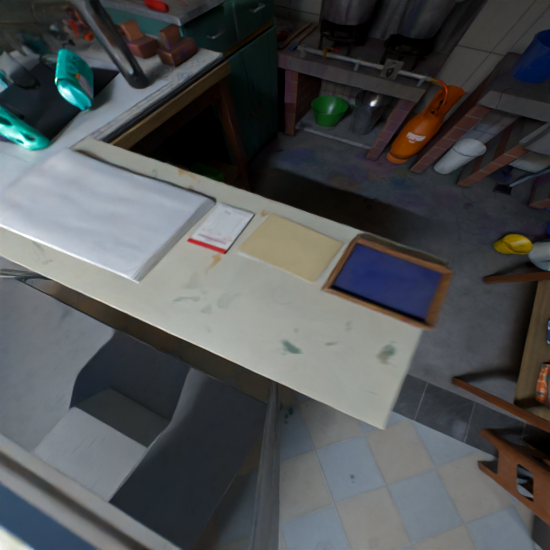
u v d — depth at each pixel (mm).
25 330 850
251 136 1303
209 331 293
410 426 943
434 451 911
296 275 323
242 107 1079
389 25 1091
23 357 814
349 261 314
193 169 1122
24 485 275
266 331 295
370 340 293
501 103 929
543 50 813
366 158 1550
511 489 775
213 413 758
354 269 310
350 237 354
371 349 289
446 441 925
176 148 1223
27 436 723
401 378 276
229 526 812
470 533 818
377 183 1464
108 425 632
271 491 419
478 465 895
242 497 844
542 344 856
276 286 319
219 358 1032
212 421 749
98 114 510
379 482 869
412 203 1405
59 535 242
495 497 859
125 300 307
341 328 298
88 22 412
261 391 983
